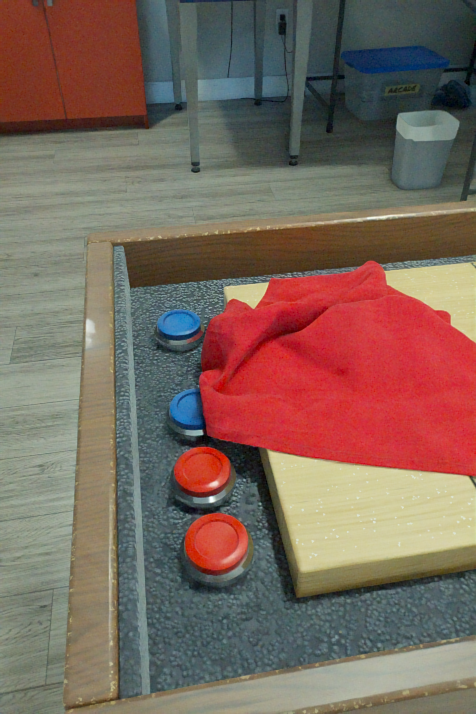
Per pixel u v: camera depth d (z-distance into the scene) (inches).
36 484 54.60
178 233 26.20
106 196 100.36
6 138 120.32
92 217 94.59
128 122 125.54
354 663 12.30
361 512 16.47
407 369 20.30
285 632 15.32
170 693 11.89
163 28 128.16
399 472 17.53
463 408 19.39
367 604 15.89
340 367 20.39
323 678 12.08
